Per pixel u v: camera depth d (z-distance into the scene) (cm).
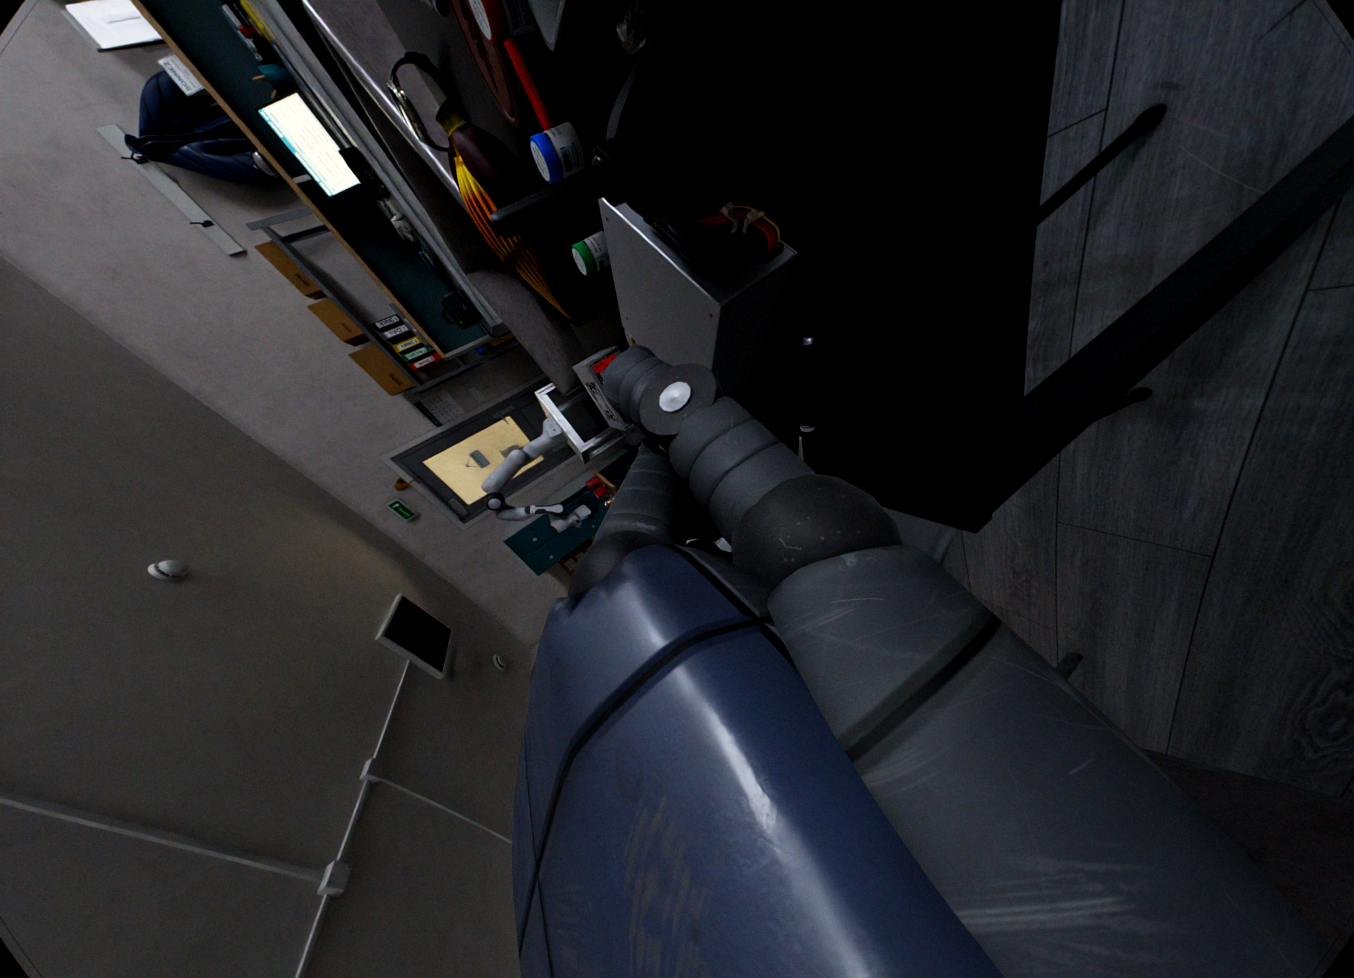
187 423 271.9
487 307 185.3
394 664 265.4
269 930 146.6
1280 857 61.9
